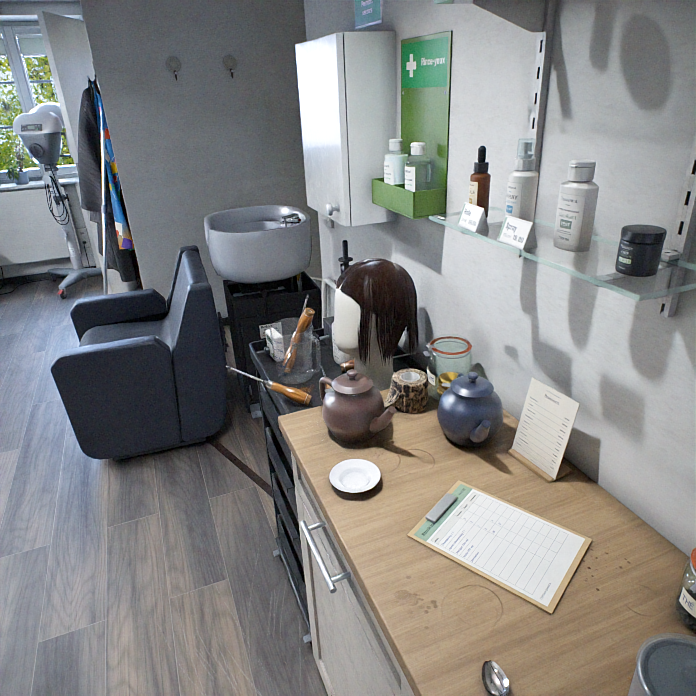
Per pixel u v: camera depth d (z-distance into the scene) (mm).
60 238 4945
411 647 674
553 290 937
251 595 1821
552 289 939
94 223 4021
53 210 4835
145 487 2344
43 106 4334
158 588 1863
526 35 877
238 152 3490
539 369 1015
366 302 1233
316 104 1417
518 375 1080
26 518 2203
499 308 1095
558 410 920
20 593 1870
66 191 4840
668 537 811
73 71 3799
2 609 1814
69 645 1684
